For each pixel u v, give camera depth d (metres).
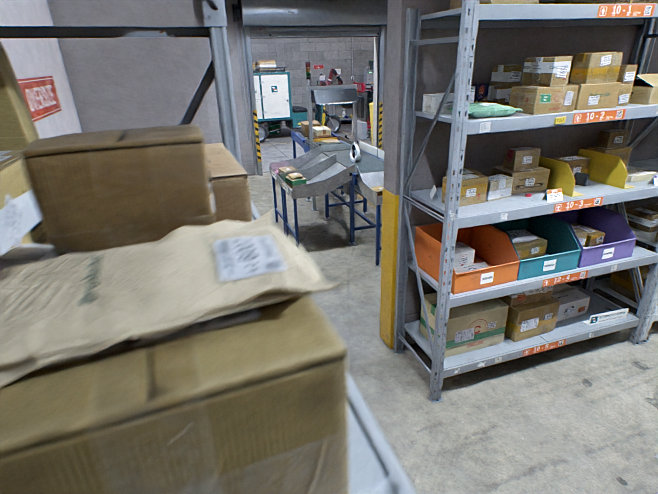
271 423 0.212
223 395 0.197
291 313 0.247
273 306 0.255
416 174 2.492
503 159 2.651
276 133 11.536
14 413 0.182
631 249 2.613
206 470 0.207
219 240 0.293
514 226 2.793
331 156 4.675
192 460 0.202
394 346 2.899
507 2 1.808
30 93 1.295
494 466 2.088
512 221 2.772
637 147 2.976
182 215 0.384
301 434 0.222
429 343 2.661
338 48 12.196
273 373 0.202
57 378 0.202
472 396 2.514
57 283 0.243
